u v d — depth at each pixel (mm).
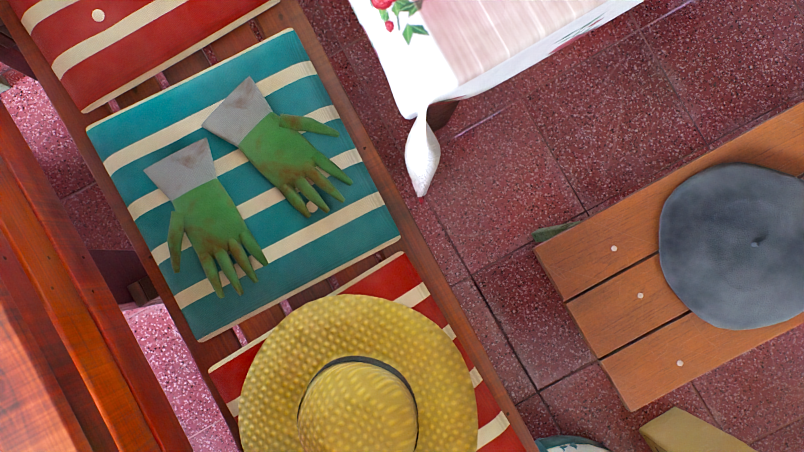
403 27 801
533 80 1573
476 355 1112
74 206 1559
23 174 960
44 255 891
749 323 1074
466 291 1555
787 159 1115
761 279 1066
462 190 1563
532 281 1557
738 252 1066
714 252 1067
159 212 1075
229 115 1064
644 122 1570
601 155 1567
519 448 1080
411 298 1074
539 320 1553
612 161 1567
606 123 1570
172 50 1094
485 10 806
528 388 1548
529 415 1546
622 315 1105
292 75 1085
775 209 1070
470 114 1570
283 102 1083
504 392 1110
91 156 1122
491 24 804
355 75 1572
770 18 1578
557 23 802
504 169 1565
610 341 1104
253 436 1058
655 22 1578
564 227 1271
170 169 1062
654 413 1547
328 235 1075
